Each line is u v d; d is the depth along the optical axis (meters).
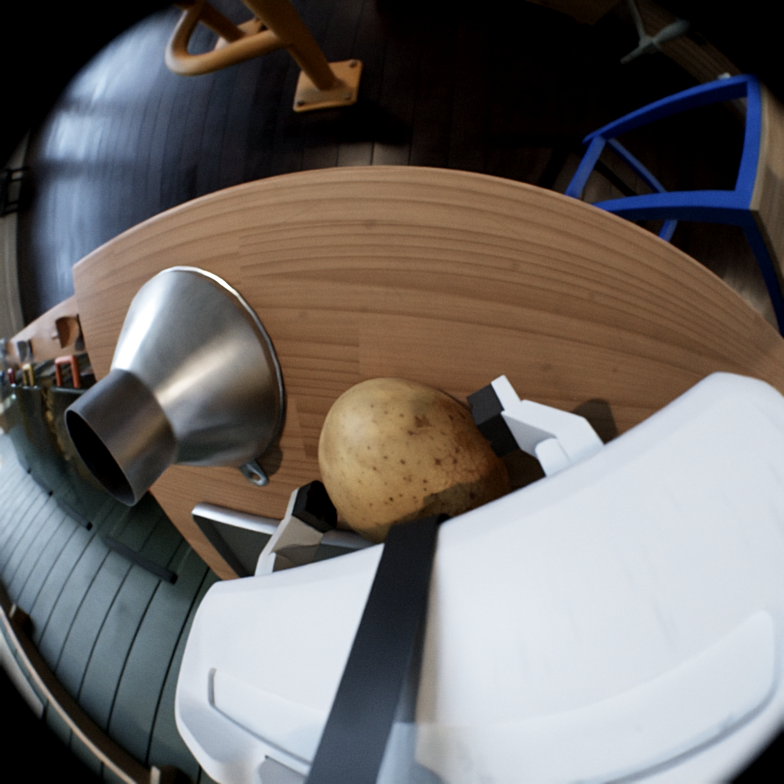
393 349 0.115
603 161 0.570
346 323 0.109
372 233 0.089
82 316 0.092
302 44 0.199
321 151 0.624
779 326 0.174
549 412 0.063
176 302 0.082
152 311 0.078
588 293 0.097
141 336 0.075
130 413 0.065
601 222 0.079
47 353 0.263
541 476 0.154
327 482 0.093
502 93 0.474
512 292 0.100
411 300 0.103
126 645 0.175
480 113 0.537
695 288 0.085
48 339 0.244
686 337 0.100
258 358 0.107
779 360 0.091
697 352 0.104
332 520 0.109
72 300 0.216
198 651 0.058
